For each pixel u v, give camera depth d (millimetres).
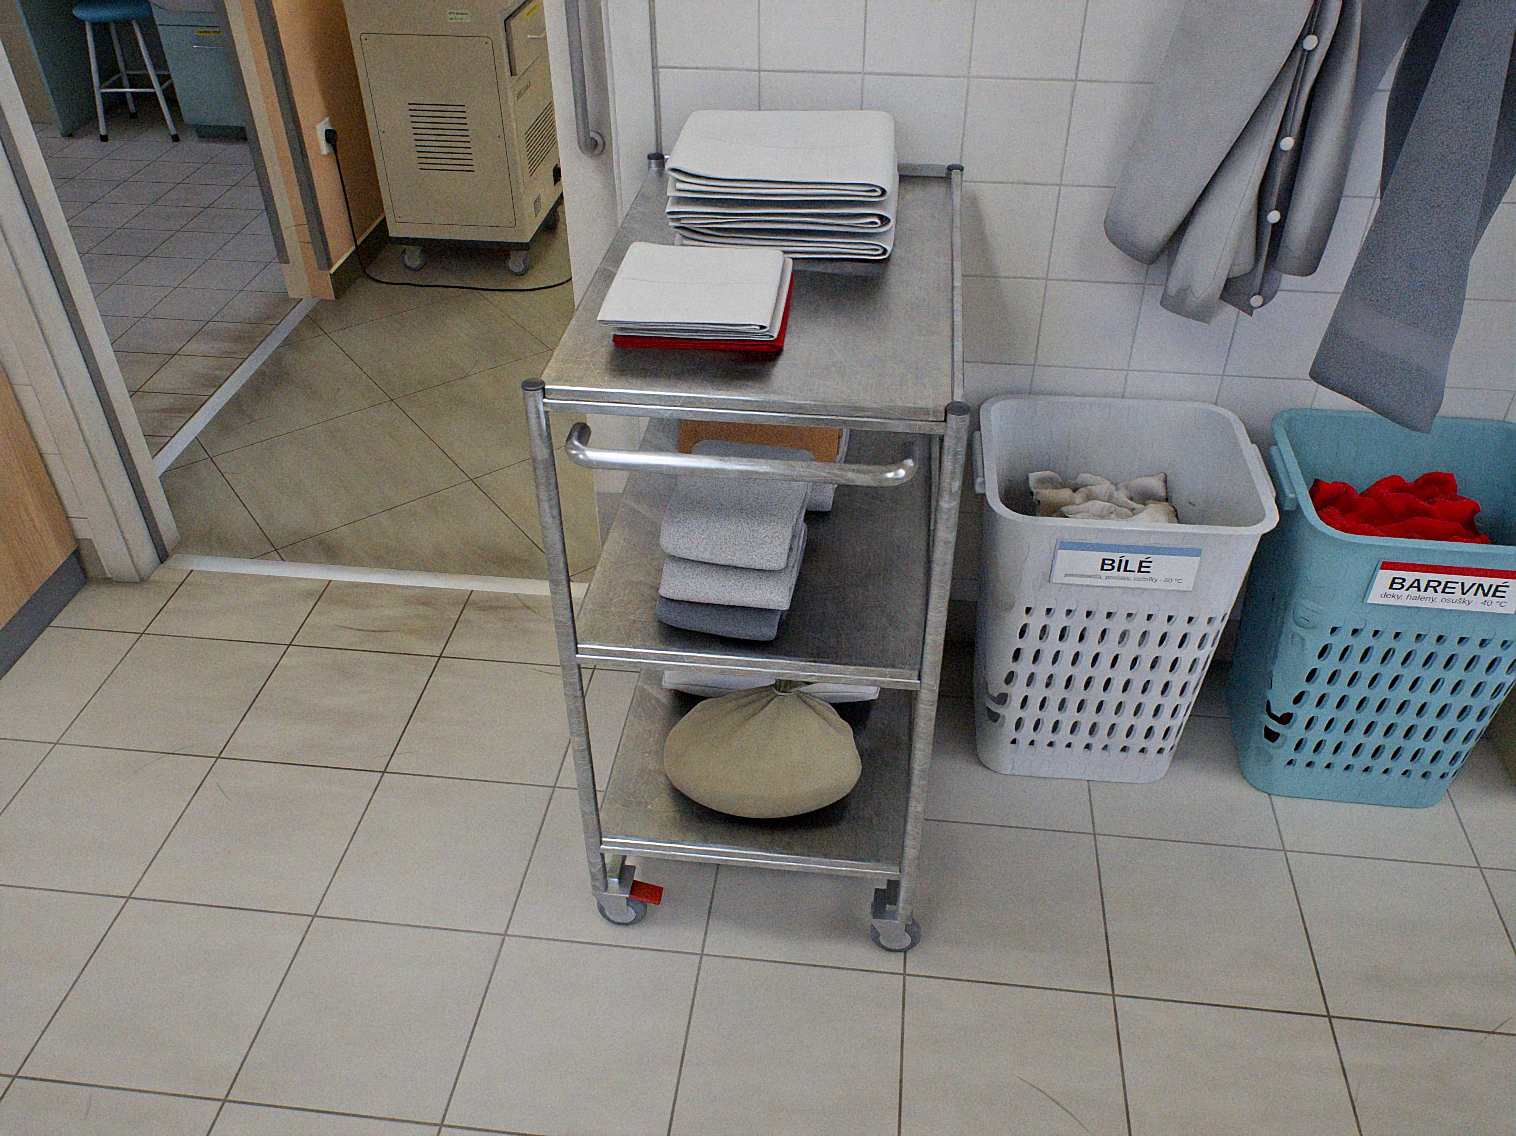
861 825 1783
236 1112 1654
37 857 1993
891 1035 1741
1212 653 1923
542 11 3531
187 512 2754
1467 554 1720
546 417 1327
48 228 2191
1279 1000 1783
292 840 2019
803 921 1892
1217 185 1670
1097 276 1927
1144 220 1744
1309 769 2035
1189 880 1951
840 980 1811
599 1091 1676
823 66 1783
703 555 1483
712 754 1743
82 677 2329
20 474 2323
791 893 1934
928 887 1942
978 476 1854
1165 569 1794
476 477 2862
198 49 4435
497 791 2102
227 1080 1690
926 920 1893
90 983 1810
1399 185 1550
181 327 3463
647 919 1896
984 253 1925
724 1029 1749
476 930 1881
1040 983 1806
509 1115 1650
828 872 1730
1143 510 1935
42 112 4815
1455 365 1947
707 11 1756
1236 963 1832
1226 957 1840
